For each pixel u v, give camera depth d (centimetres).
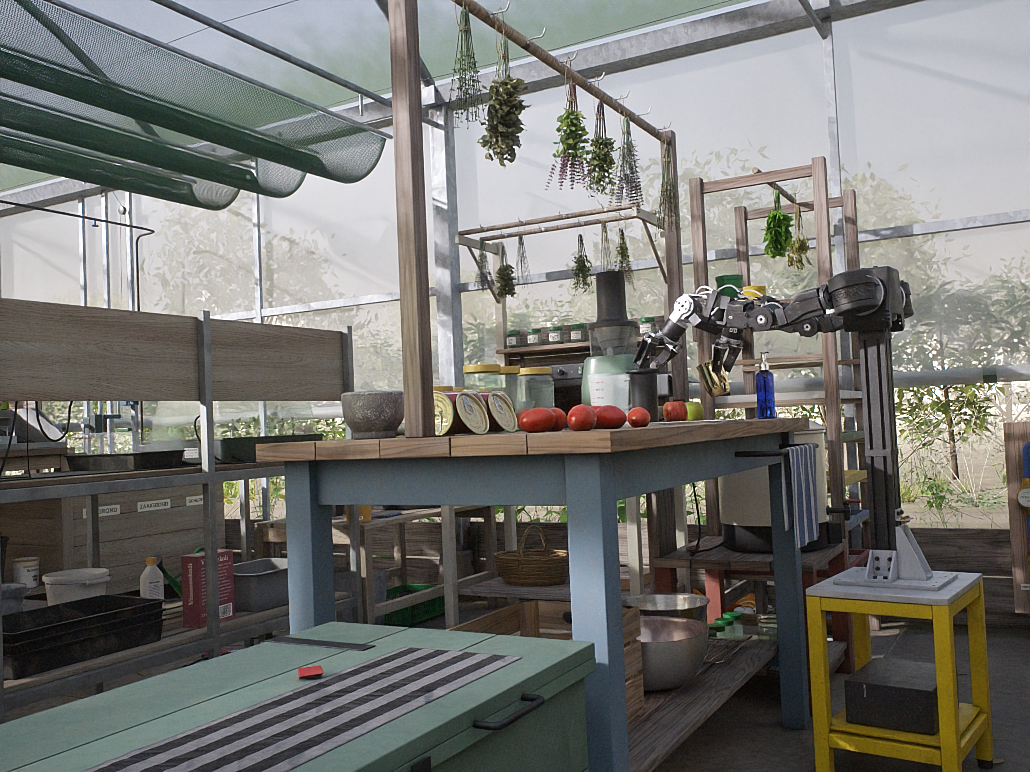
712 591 346.3
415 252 169.8
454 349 498.5
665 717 211.9
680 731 202.0
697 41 433.3
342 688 124.8
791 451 233.5
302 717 112.8
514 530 465.2
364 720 110.6
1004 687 299.9
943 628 208.5
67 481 271.3
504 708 120.7
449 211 502.0
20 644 259.7
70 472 308.9
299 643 152.2
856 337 389.3
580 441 153.4
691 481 201.6
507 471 166.5
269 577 347.8
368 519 392.5
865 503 386.8
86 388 278.3
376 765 97.6
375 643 150.6
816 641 225.3
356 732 106.3
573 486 157.9
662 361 257.7
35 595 481.6
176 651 297.5
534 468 163.9
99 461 315.7
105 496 495.4
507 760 123.2
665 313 426.3
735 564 291.5
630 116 269.0
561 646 143.1
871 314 228.7
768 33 427.8
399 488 177.7
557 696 136.4
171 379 305.7
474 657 138.3
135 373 293.7
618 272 281.1
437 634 155.2
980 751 234.1
